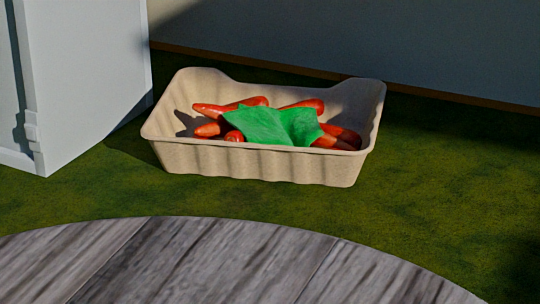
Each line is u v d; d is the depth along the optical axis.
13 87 2.042
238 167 2.035
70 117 2.099
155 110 2.106
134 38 2.222
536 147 2.153
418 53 2.319
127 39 2.202
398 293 0.438
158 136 2.012
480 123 2.245
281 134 2.103
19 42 1.957
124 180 2.063
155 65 2.518
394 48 2.337
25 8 1.916
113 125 2.228
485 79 2.281
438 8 2.254
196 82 2.281
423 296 0.436
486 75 2.276
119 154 2.152
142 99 2.298
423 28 2.288
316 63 2.434
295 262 0.457
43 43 1.980
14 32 1.978
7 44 2.001
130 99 2.260
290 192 2.017
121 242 0.472
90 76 2.124
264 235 0.476
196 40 2.541
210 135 2.106
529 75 2.237
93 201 1.999
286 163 2.011
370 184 2.038
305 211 1.959
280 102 2.252
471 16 2.232
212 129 2.102
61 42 2.024
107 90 2.183
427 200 1.986
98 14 2.101
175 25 2.547
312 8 2.377
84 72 2.104
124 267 0.456
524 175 2.059
